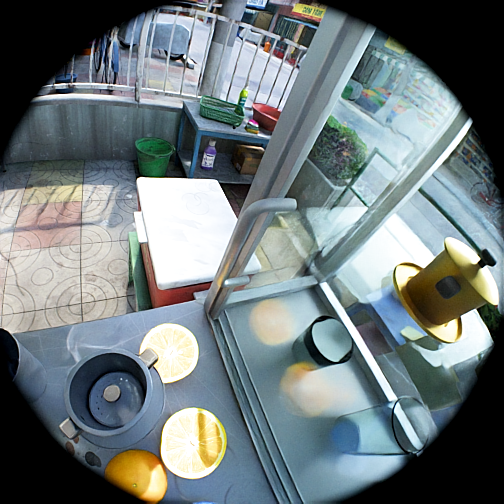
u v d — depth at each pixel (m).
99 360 0.190
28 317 0.959
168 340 0.304
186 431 0.248
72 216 1.393
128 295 1.209
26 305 0.986
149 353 0.205
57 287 1.098
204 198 0.767
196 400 0.304
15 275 1.046
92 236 1.356
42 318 0.983
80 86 1.379
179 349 0.303
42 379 0.239
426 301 0.195
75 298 1.100
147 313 0.358
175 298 0.605
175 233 0.630
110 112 1.581
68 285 1.126
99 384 0.209
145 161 1.716
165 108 1.726
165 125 1.836
